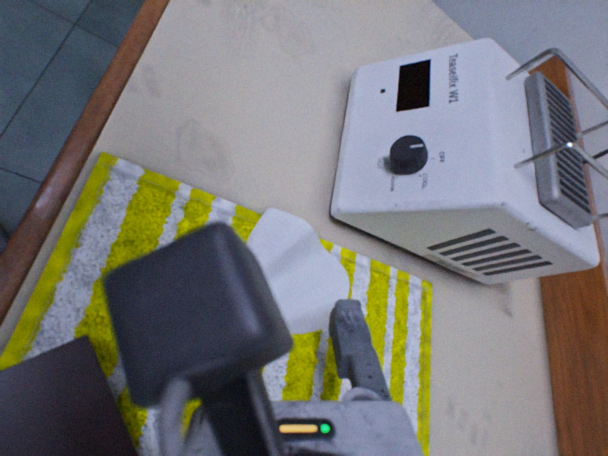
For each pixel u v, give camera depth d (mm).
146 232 208
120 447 159
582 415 361
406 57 311
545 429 368
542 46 593
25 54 999
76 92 1044
